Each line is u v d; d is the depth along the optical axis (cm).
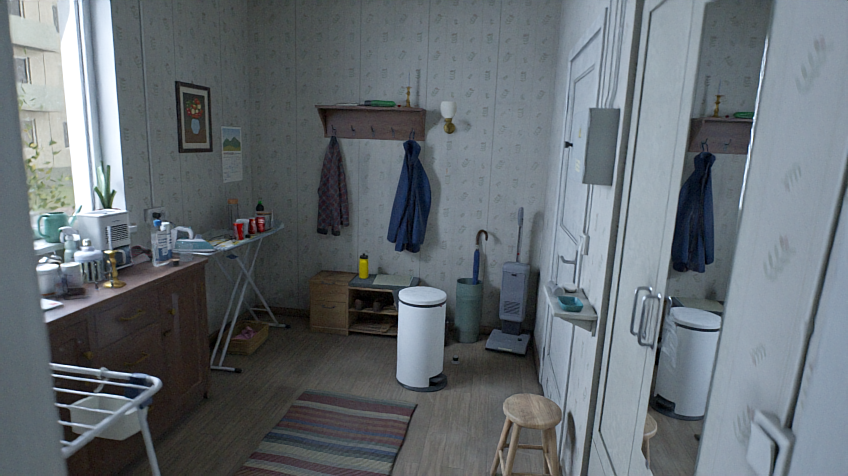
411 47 365.2
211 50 335.8
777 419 64.2
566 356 232.6
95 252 216.7
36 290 56.2
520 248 372.6
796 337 62.4
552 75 353.8
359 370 327.5
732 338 78.7
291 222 407.2
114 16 248.4
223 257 370.2
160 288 233.2
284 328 394.6
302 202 402.3
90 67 250.2
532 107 360.3
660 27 133.8
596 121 162.5
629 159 154.1
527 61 354.6
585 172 165.8
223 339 340.7
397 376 314.5
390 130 377.9
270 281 420.7
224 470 223.4
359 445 245.6
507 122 365.1
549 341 298.4
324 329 388.6
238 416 267.5
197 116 323.9
